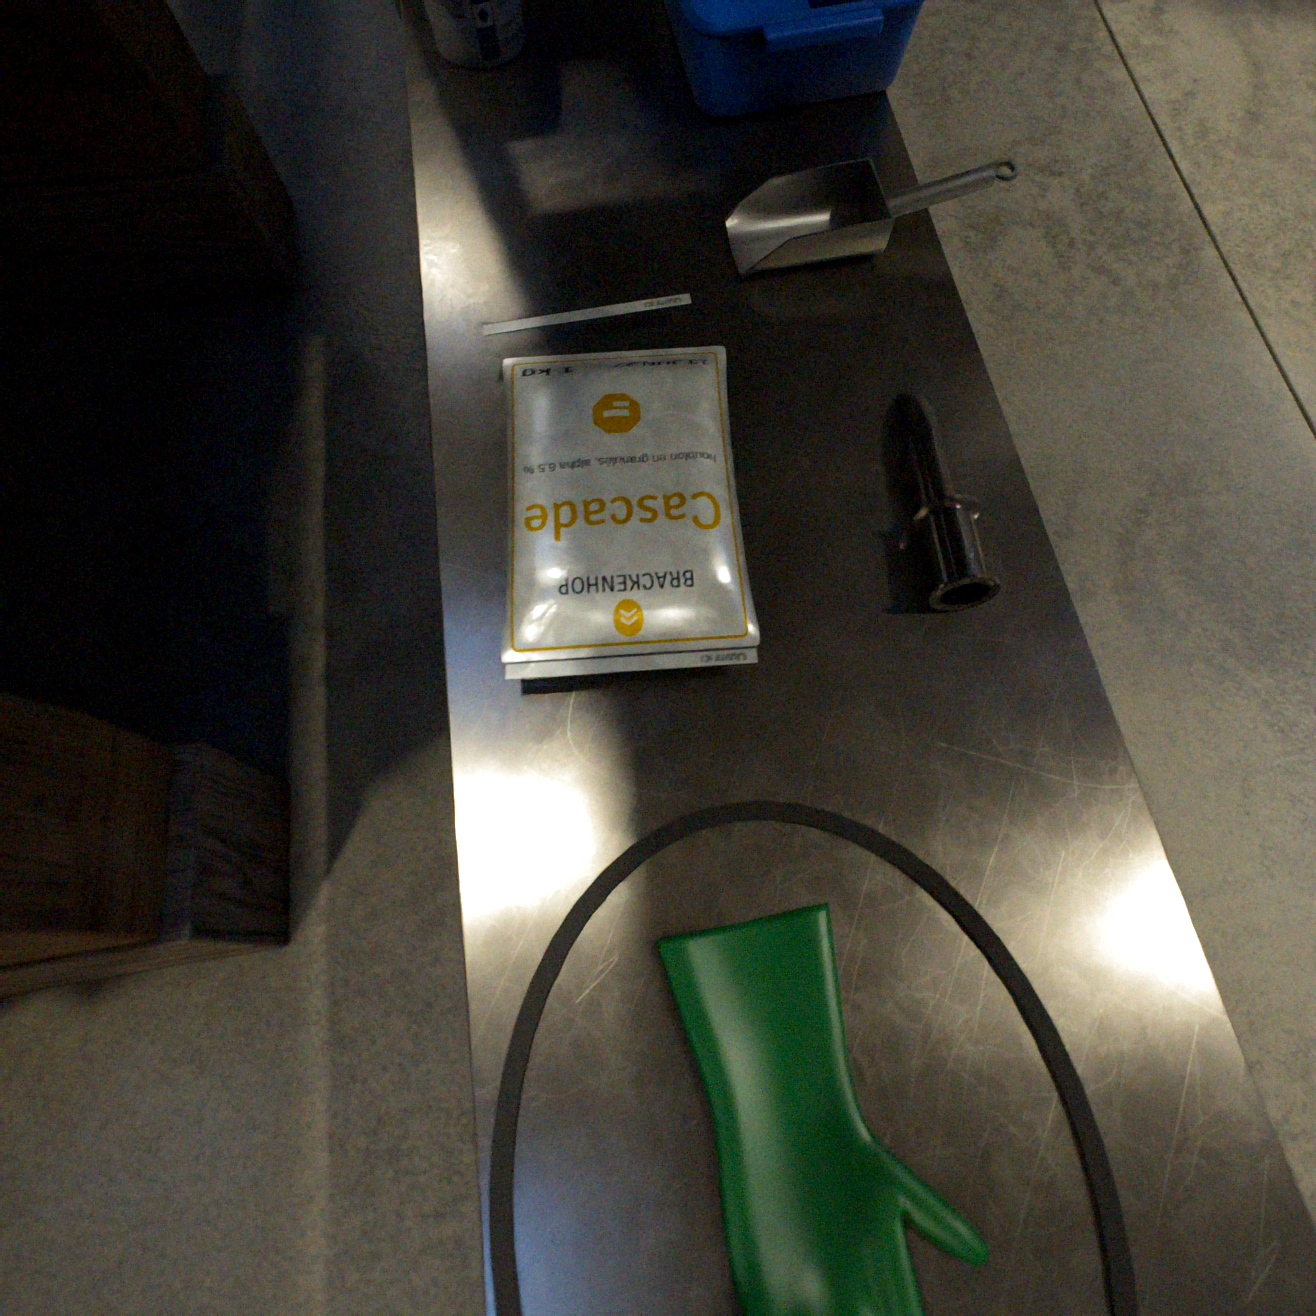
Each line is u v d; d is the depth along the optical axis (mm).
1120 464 893
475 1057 506
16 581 849
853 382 688
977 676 593
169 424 919
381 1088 679
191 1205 651
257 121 1091
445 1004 702
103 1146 667
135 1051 691
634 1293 463
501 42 813
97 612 836
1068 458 896
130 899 546
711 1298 462
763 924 531
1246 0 1156
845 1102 489
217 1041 693
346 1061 686
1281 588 838
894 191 767
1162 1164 484
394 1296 629
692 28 736
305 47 1142
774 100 793
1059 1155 485
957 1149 487
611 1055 506
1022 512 642
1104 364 941
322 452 904
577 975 523
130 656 819
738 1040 503
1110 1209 473
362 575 850
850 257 726
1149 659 811
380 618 832
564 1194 480
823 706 586
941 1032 509
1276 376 933
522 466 600
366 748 783
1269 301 971
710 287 726
